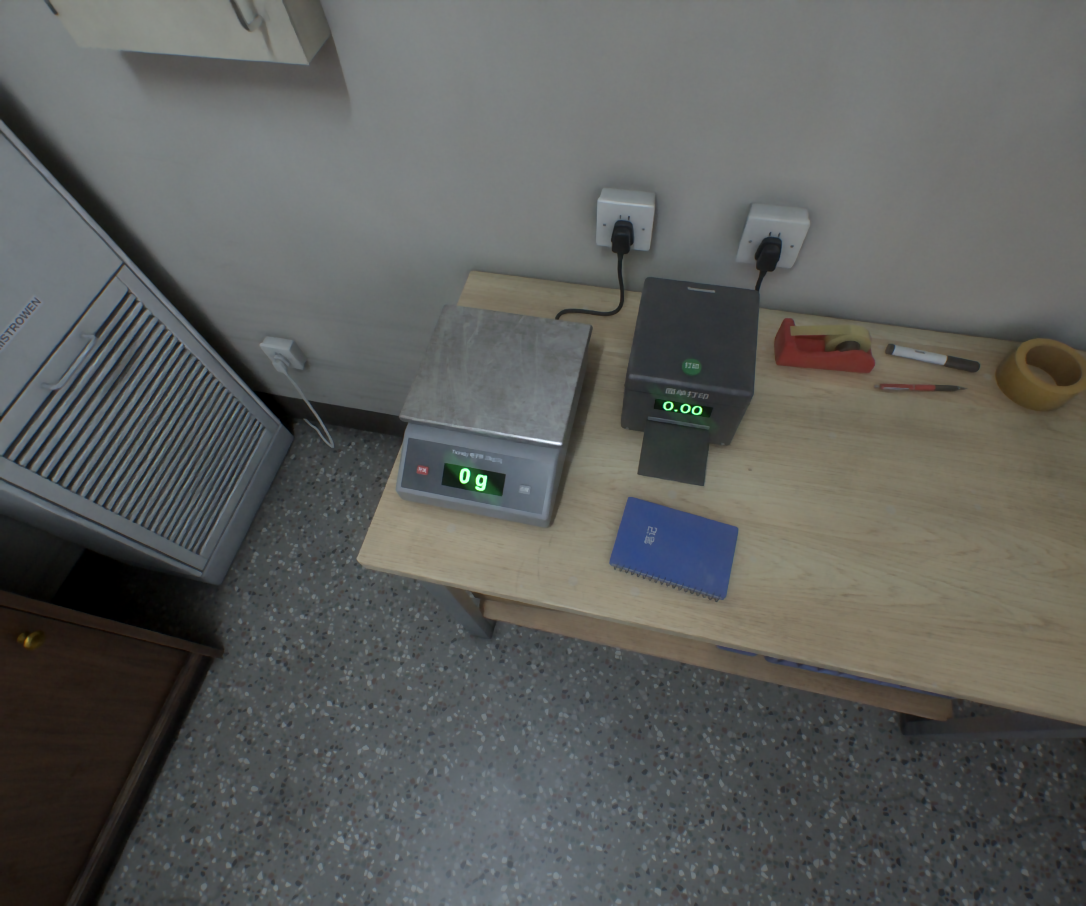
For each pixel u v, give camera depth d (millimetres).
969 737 1166
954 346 937
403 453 810
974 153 700
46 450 1079
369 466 1789
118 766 1277
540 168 856
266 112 878
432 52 741
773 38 642
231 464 1593
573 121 780
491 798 1341
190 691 1474
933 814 1282
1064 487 810
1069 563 759
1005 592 745
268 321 1406
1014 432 856
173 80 865
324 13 728
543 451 782
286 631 1554
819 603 750
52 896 1167
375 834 1318
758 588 764
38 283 1012
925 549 777
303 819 1340
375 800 1351
